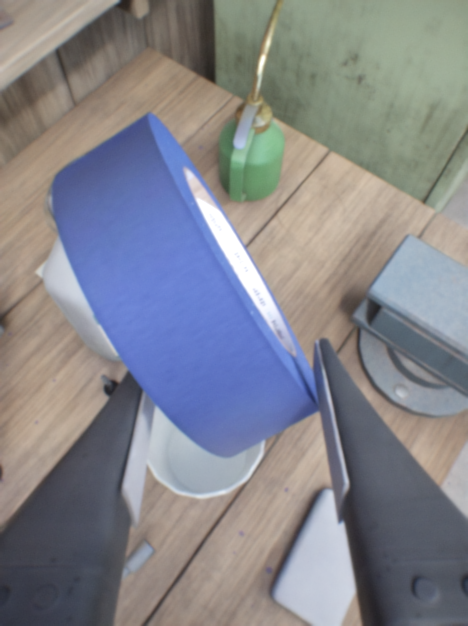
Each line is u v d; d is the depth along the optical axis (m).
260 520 0.483
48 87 0.641
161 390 0.136
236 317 0.130
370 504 0.114
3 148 0.637
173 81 0.718
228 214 0.626
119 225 0.133
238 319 0.130
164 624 0.446
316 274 0.595
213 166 0.656
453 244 0.616
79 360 0.544
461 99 0.613
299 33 0.687
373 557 0.105
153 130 0.148
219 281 0.128
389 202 0.641
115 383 0.528
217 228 0.219
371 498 0.115
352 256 0.607
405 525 0.109
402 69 0.632
